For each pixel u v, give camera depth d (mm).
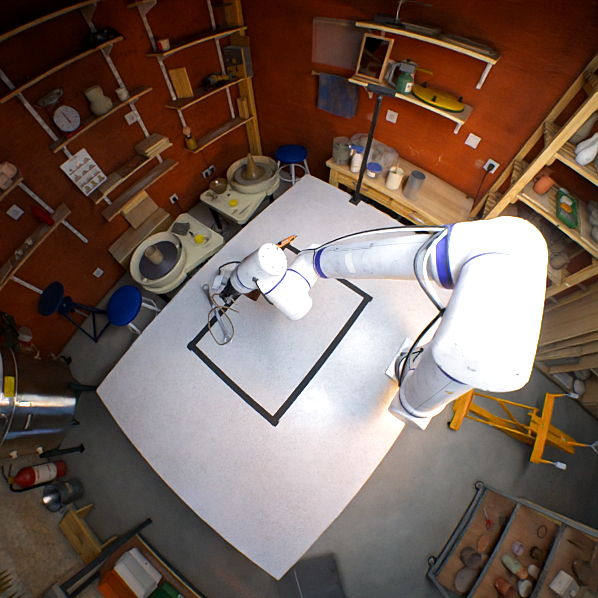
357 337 1063
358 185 1248
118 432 1562
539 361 1539
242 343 1070
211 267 1228
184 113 1599
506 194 883
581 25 411
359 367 1012
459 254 324
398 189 1429
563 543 583
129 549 1047
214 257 1251
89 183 1285
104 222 1638
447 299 1117
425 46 850
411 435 1519
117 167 1451
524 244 235
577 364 1236
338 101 1423
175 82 1308
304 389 986
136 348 1071
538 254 228
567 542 581
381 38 810
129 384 1002
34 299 1384
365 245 534
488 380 234
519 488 1250
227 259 1243
